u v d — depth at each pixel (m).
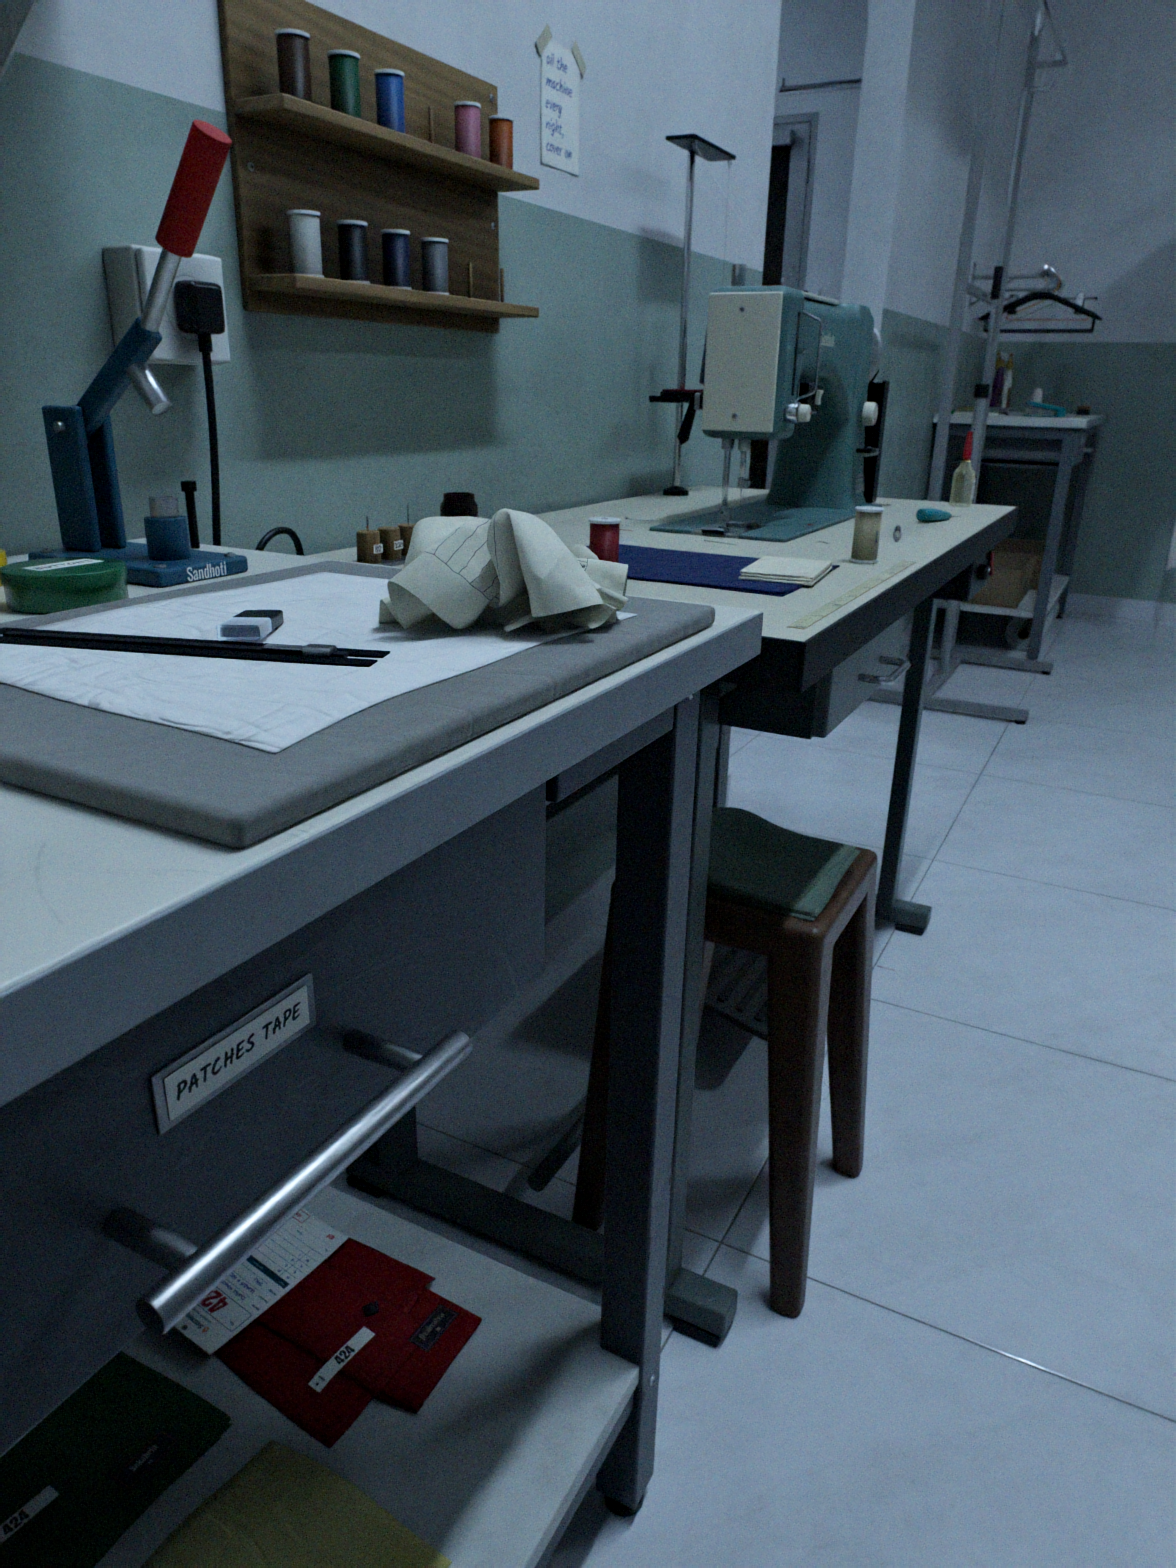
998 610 3.898
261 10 0.932
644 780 0.685
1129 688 3.610
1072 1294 1.170
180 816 0.320
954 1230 1.257
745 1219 1.266
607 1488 0.921
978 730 3.122
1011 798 2.604
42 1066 0.255
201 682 0.440
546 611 0.515
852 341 1.490
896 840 1.904
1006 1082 1.529
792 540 1.284
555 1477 0.766
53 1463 0.758
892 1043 1.615
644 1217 0.802
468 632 0.538
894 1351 1.096
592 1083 1.178
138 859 0.308
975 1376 1.070
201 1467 0.766
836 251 4.876
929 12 2.814
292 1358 0.847
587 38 1.409
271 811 0.322
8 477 0.817
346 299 1.077
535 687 0.452
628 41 1.501
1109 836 2.393
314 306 1.053
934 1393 1.051
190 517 0.851
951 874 2.186
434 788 0.382
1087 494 4.696
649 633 0.551
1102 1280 1.190
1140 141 4.228
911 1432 1.011
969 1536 0.919
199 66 0.899
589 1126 1.195
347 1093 0.419
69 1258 0.310
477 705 0.420
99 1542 0.702
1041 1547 0.912
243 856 0.312
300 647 0.485
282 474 1.069
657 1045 0.746
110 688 0.428
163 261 0.658
